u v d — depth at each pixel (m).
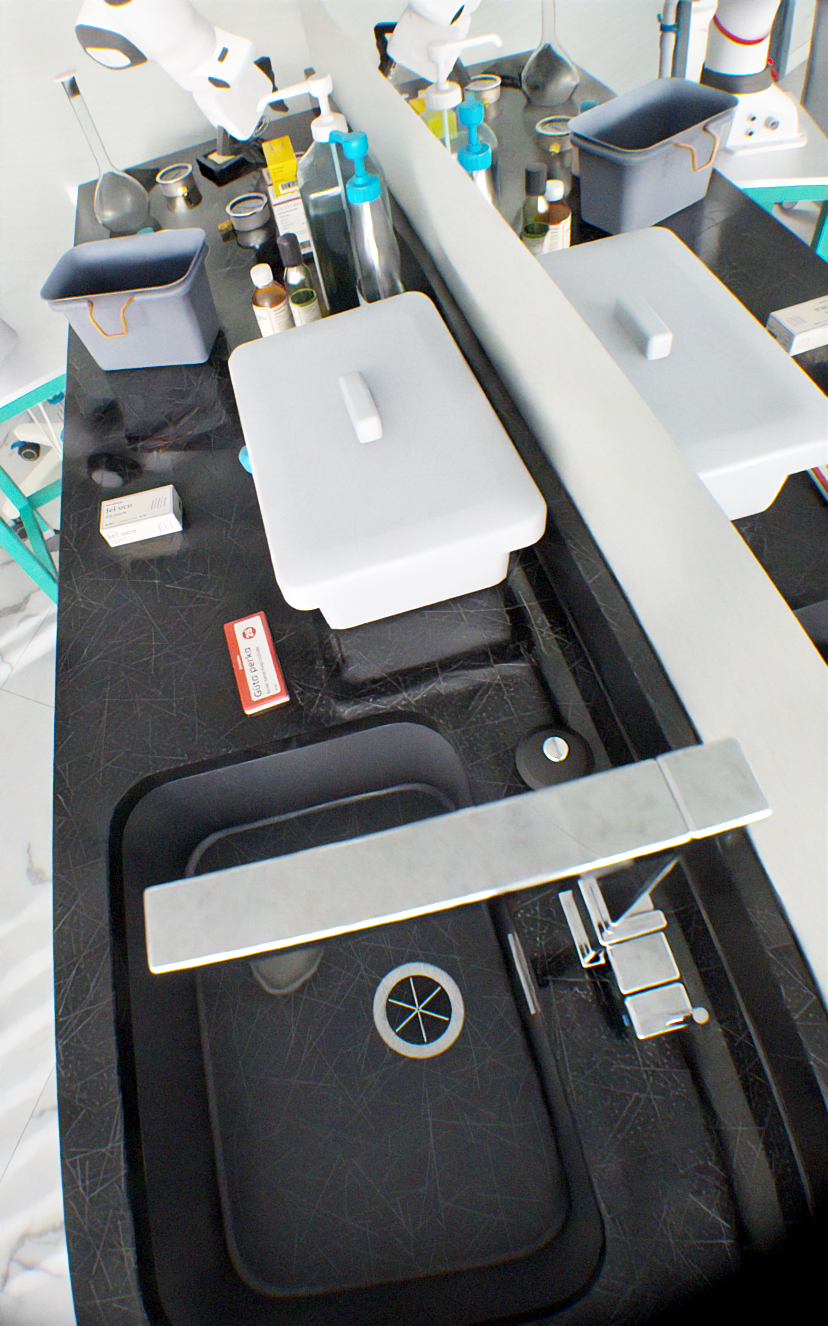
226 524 0.800
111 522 0.799
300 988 0.669
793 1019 0.372
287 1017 0.657
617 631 0.534
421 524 0.572
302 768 0.693
